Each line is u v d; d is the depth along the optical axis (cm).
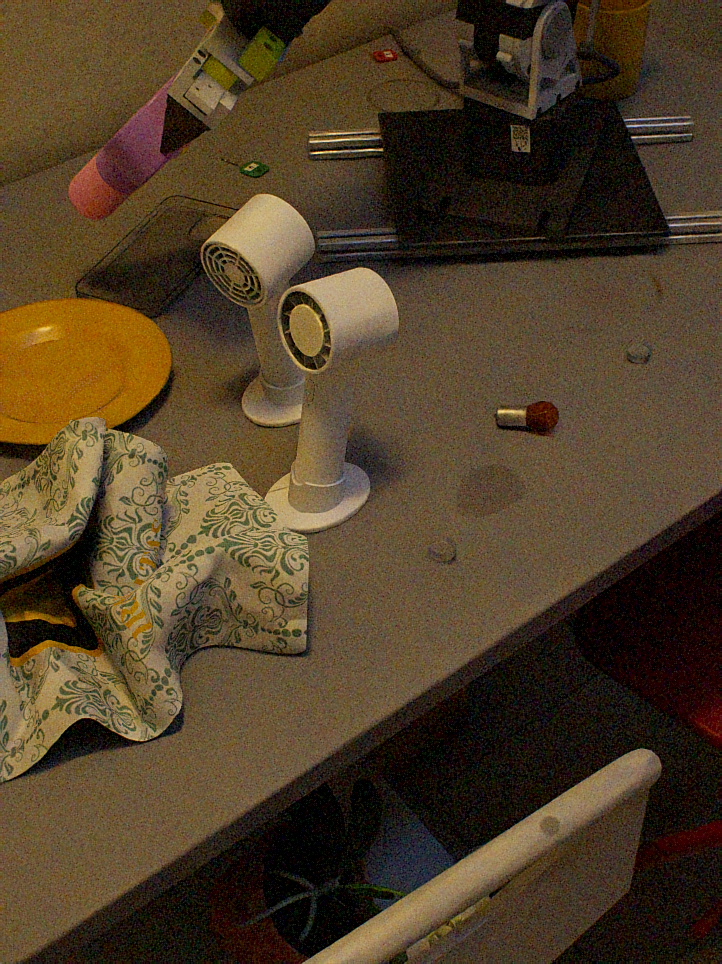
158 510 97.7
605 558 99.3
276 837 102.1
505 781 174.4
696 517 103.8
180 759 87.5
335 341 91.9
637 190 128.7
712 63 152.0
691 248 126.7
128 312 118.1
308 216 131.3
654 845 132.9
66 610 95.7
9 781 86.4
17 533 91.1
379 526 101.9
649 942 158.5
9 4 127.3
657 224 124.6
